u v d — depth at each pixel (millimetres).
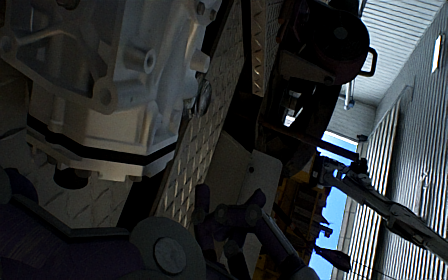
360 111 19017
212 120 784
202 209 371
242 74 1189
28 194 109
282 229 5103
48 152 241
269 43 985
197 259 70
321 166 5177
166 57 249
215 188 1145
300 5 1266
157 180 572
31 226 53
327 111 1428
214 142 859
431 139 10175
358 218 15581
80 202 407
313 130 1461
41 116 244
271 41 1014
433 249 4354
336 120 18966
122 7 200
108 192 467
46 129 239
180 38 265
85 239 58
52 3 229
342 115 19035
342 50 1223
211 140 823
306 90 1738
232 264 383
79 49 225
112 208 490
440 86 10530
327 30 1336
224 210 361
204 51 652
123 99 217
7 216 51
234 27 759
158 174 575
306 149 1511
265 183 1216
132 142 254
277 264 325
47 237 53
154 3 220
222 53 724
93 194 431
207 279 69
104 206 466
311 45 1262
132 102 229
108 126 241
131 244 63
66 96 224
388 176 13453
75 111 235
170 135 302
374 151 15841
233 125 1598
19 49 233
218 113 823
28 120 248
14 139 287
